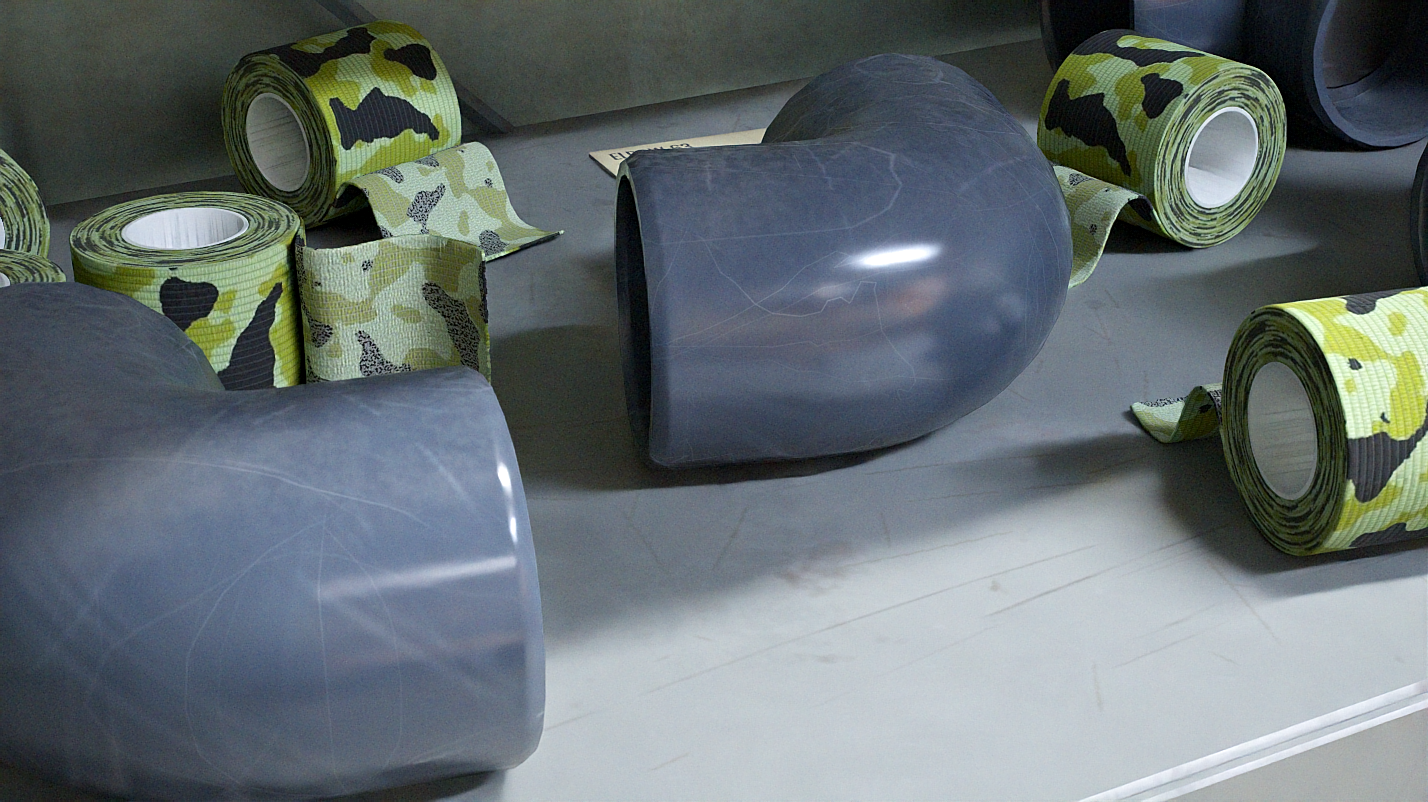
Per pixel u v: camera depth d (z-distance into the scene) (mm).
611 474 554
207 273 544
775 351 515
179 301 545
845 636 483
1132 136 671
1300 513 503
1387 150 774
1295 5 753
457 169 702
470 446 402
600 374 608
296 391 415
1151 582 503
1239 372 523
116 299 465
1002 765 438
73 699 389
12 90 734
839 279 515
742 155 533
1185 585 502
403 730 399
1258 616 489
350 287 558
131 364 435
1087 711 455
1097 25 837
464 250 556
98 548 387
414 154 707
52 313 449
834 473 553
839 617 490
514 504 398
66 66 739
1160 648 477
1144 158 668
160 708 387
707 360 513
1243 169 691
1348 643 478
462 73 808
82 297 459
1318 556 513
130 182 763
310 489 392
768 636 483
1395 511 491
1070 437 571
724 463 542
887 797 429
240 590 385
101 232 565
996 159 550
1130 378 603
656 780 434
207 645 384
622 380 605
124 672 386
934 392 534
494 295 661
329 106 682
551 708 458
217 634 384
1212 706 457
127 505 390
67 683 389
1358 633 482
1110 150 678
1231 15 778
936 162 538
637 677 468
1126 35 700
